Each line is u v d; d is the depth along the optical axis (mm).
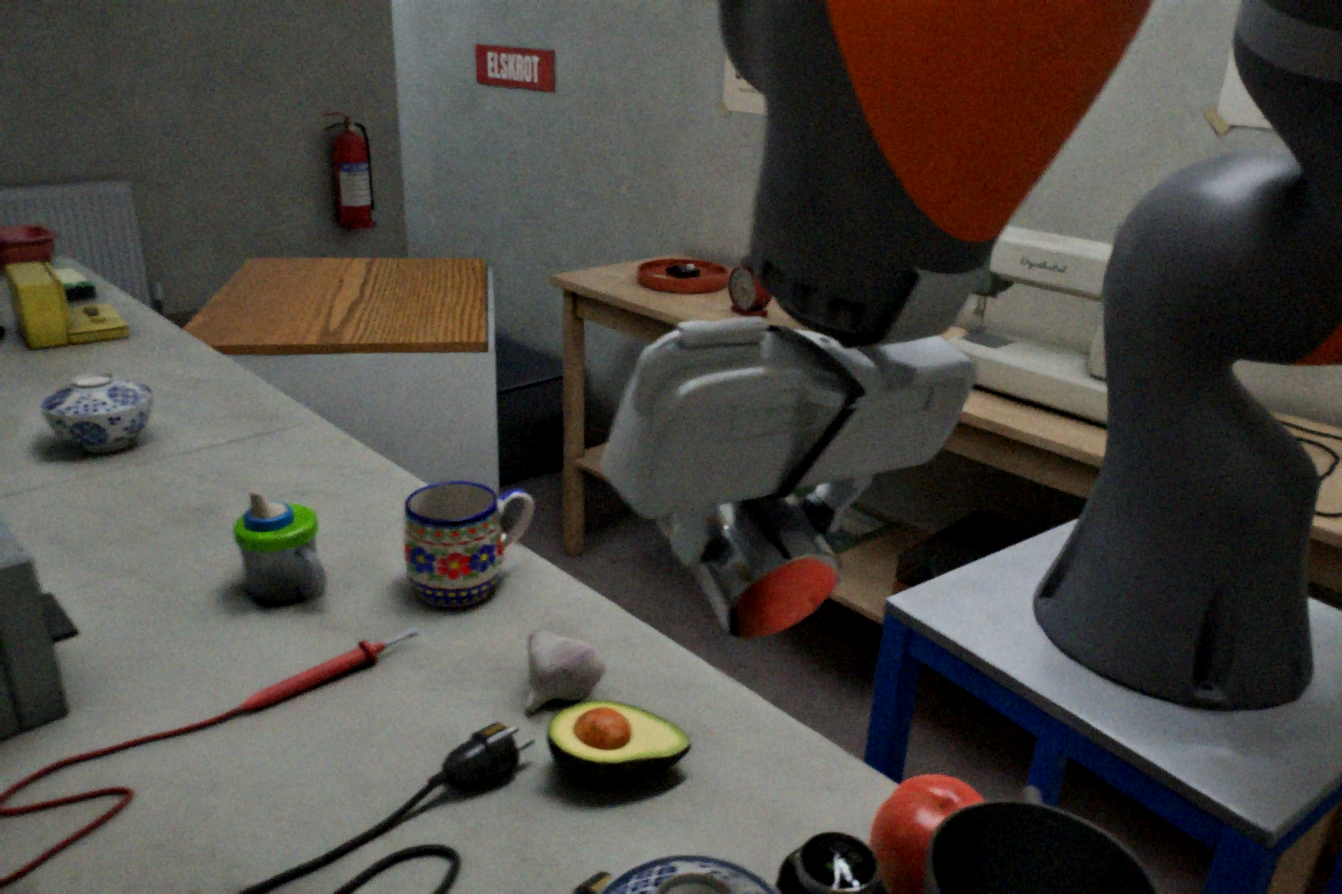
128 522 1057
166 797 696
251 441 1263
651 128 2813
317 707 791
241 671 830
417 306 2281
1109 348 860
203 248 4535
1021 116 357
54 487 1124
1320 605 1006
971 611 970
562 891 635
